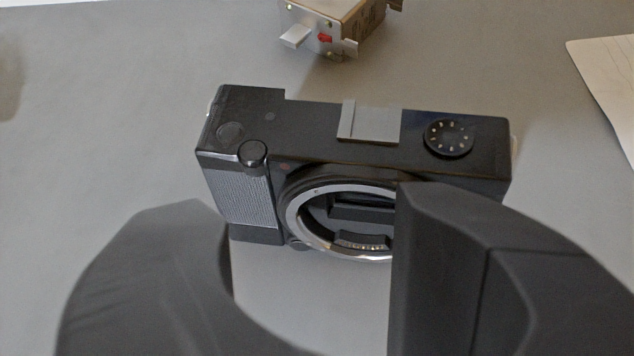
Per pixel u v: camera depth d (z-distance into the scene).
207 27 0.331
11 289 0.234
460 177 0.174
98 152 0.277
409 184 0.131
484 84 0.289
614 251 0.227
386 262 0.224
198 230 0.101
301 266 0.232
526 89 0.285
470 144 0.178
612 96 0.277
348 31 0.292
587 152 0.259
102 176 0.267
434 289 0.108
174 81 0.304
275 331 0.216
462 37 0.312
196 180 0.262
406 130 0.186
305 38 0.298
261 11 0.337
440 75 0.295
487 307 0.089
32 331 0.222
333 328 0.215
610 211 0.239
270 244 0.237
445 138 0.180
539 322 0.069
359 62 0.305
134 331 0.068
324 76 0.300
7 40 0.335
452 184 0.178
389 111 0.189
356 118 0.192
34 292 0.232
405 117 0.189
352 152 0.182
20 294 0.232
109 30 0.335
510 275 0.079
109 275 0.084
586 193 0.245
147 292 0.077
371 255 0.222
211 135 0.190
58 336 0.070
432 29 0.318
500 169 0.174
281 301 0.223
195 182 0.262
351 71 0.301
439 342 0.110
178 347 0.065
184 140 0.278
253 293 0.226
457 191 0.123
